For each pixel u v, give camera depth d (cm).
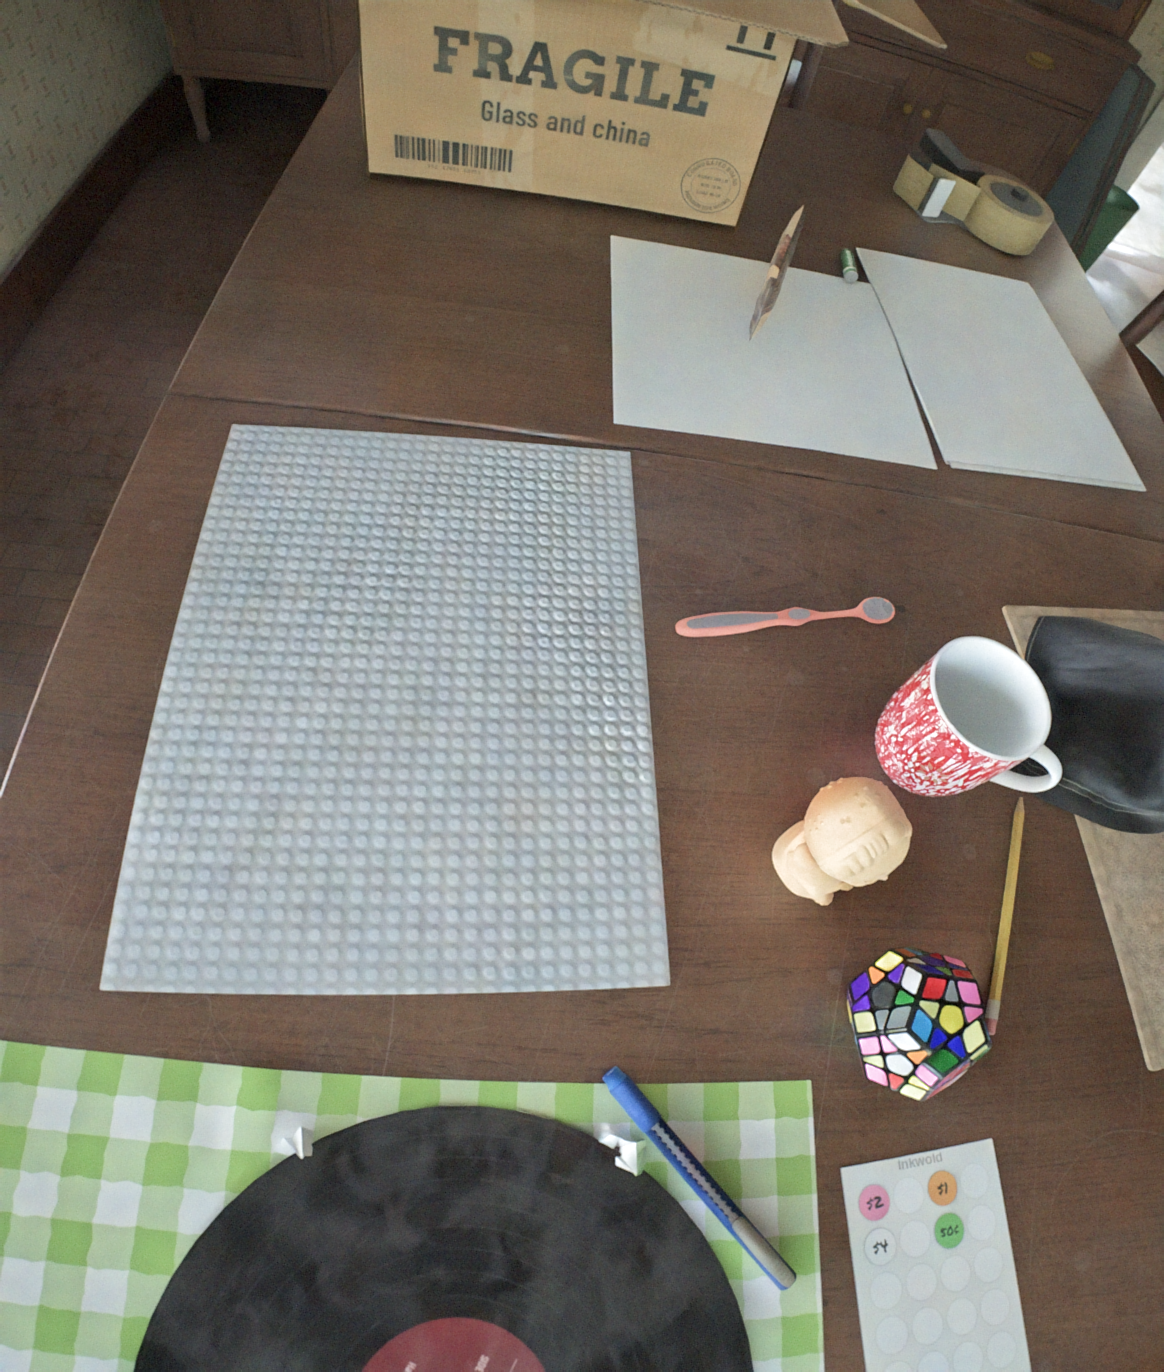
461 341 62.6
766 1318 34.5
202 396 55.1
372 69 62.6
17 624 118.8
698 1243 35.5
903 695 47.1
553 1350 32.0
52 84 138.8
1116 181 239.8
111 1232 30.7
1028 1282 37.2
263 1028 36.6
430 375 60.0
